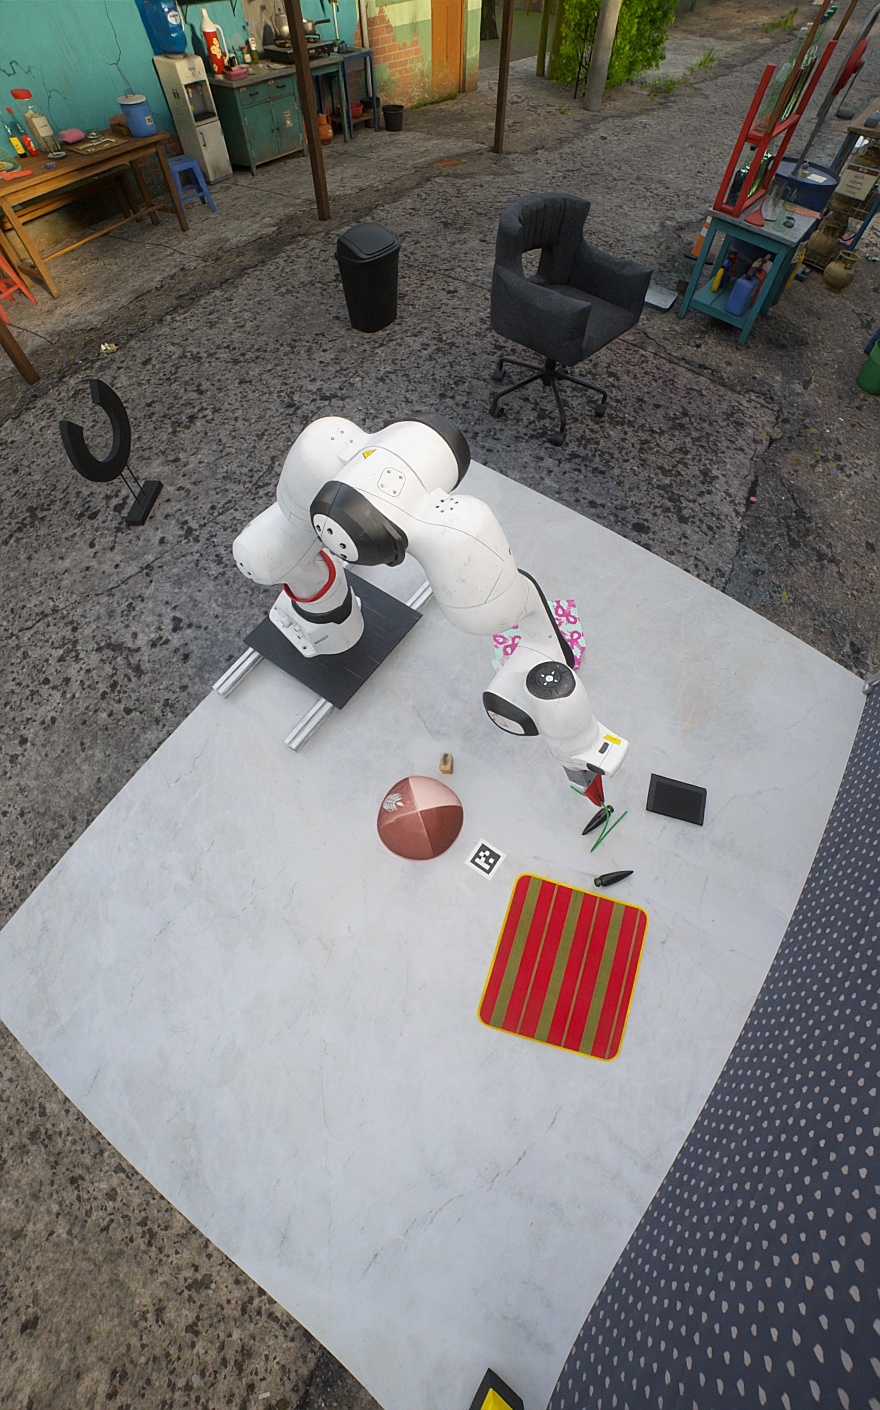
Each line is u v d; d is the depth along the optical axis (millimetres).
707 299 3149
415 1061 859
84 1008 870
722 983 913
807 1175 542
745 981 913
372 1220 747
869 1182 471
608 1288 692
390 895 978
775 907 970
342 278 2784
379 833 1016
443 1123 817
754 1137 665
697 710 1147
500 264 2012
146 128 3179
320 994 902
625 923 958
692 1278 581
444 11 5445
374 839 1021
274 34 4228
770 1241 525
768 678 1185
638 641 1218
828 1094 598
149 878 976
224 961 919
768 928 954
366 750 1096
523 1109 827
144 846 1002
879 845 828
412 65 5472
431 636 1212
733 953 935
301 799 1050
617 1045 868
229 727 1111
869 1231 443
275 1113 816
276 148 4511
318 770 1076
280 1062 851
